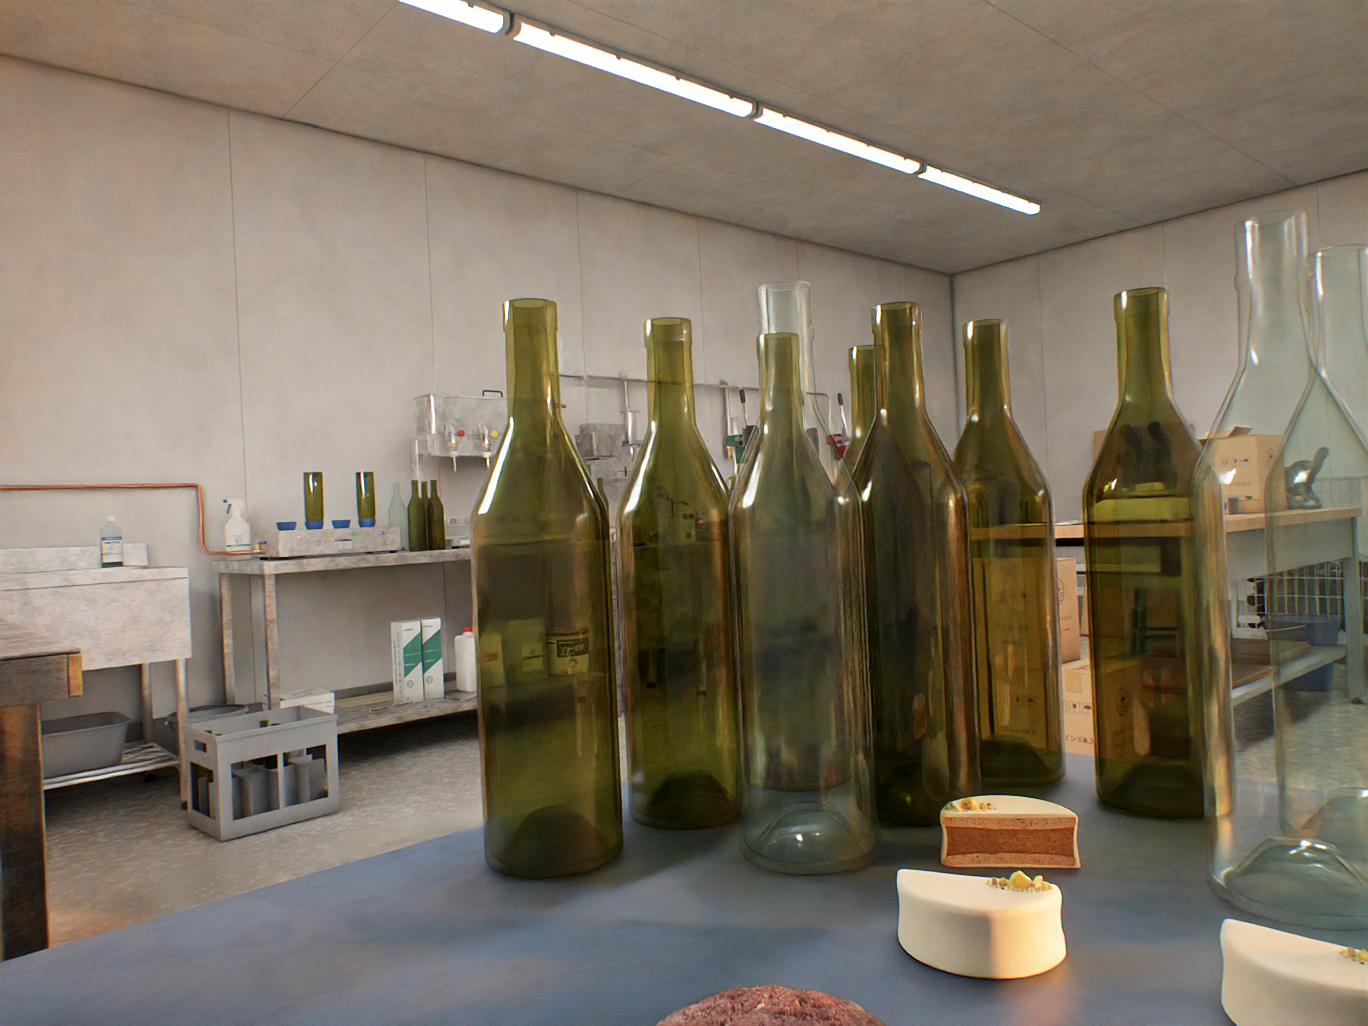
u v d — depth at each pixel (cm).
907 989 37.0
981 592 310.9
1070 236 699.9
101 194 392.1
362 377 462.4
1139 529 319.2
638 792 65.3
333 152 456.6
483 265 508.1
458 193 499.7
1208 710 310.5
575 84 419.4
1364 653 553.2
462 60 393.1
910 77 428.0
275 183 438.2
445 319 492.5
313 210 449.4
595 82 418.4
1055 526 343.0
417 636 427.7
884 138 497.3
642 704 502.1
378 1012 37.1
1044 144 516.2
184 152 413.3
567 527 538.1
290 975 40.6
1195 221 656.0
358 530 396.5
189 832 319.0
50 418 378.0
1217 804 57.1
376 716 396.8
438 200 492.0
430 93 421.6
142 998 39.2
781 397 658.1
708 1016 33.6
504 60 394.8
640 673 568.1
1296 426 614.8
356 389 460.3
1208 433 470.4
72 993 39.9
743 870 50.1
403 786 363.7
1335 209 595.0
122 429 394.4
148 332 401.9
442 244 492.7
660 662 567.6
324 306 451.3
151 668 398.6
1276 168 572.4
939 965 38.3
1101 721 282.7
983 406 781.7
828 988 37.3
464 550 416.4
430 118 447.3
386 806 338.4
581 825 58.8
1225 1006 34.1
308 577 442.4
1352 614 425.6
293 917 46.7
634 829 57.6
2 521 366.7
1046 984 36.9
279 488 435.1
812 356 680.9
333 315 454.0
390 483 470.1
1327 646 454.5
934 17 376.3
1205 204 637.5
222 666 409.1
